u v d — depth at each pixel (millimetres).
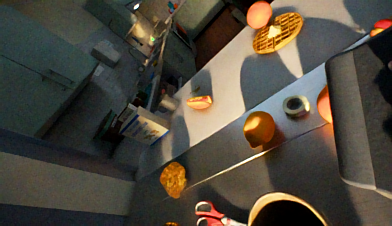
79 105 1456
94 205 617
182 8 3728
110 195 678
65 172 609
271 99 440
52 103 1002
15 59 988
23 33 1124
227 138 488
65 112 1329
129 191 746
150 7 4119
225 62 735
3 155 515
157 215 549
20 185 505
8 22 1089
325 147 295
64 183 588
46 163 583
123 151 1210
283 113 392
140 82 1947
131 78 2272
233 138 471
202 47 3718
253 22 617
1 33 1014
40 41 1188
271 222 258
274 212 259
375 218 215
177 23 3580
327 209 253
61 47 1298
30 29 1183
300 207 231
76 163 693
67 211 567
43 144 632
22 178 517
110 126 1317
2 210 501
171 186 518
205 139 564
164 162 690
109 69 2035
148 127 763
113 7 2451
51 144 637
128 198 725
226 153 462
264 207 253
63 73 1178
